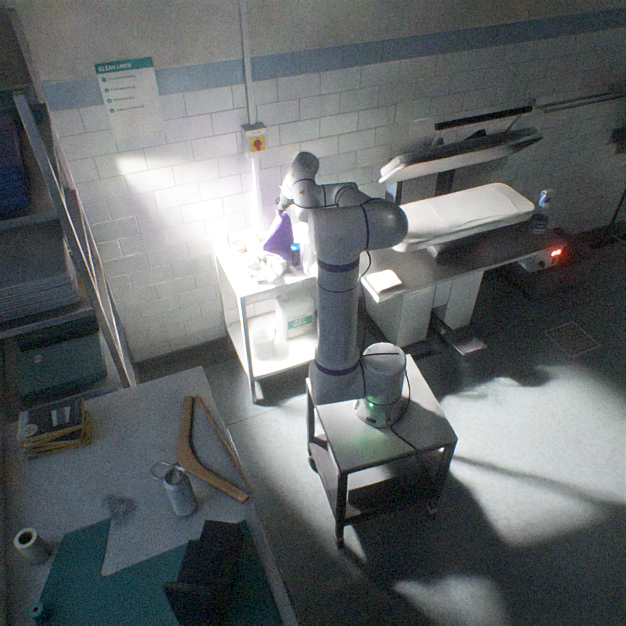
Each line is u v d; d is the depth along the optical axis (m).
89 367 1.888
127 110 2.106
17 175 1.369
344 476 1.926
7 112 1.805
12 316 1.608
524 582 2.224
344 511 2.111
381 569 2.258
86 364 1.898
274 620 1.290
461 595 2.185
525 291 3.511
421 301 2.927
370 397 1.937
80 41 1.902
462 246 2.719
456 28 2.464
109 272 2.534
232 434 2.744
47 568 1.378
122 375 1.876
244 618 1.293
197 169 2.387
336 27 2.240
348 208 1.524
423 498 2.274
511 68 2.735
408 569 2.259
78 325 2.027
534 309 3.455
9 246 1.749
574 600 2.174
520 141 2.418
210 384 2.983
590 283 3.652
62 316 1.630
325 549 2.318
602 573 2.253
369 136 2.646
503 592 2.195
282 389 2.961
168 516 1.482
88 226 2.301
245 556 1.400
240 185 2.526
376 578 2.232
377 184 2.857
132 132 2.167
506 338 3.262
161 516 1.482
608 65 2.991
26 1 1.769
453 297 3.024
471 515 2.435
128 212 2.382
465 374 3.050
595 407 2.886
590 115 3.183
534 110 2.979
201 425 1.703
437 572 2.251
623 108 3.262
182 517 1.480
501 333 3.293
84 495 1.526
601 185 3.655
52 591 1.336
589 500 2.493
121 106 2.088
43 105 1.922
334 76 2.373
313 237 1.523
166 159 2.300
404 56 2.450
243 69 2.193
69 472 1.579
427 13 2.364
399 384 1.916
